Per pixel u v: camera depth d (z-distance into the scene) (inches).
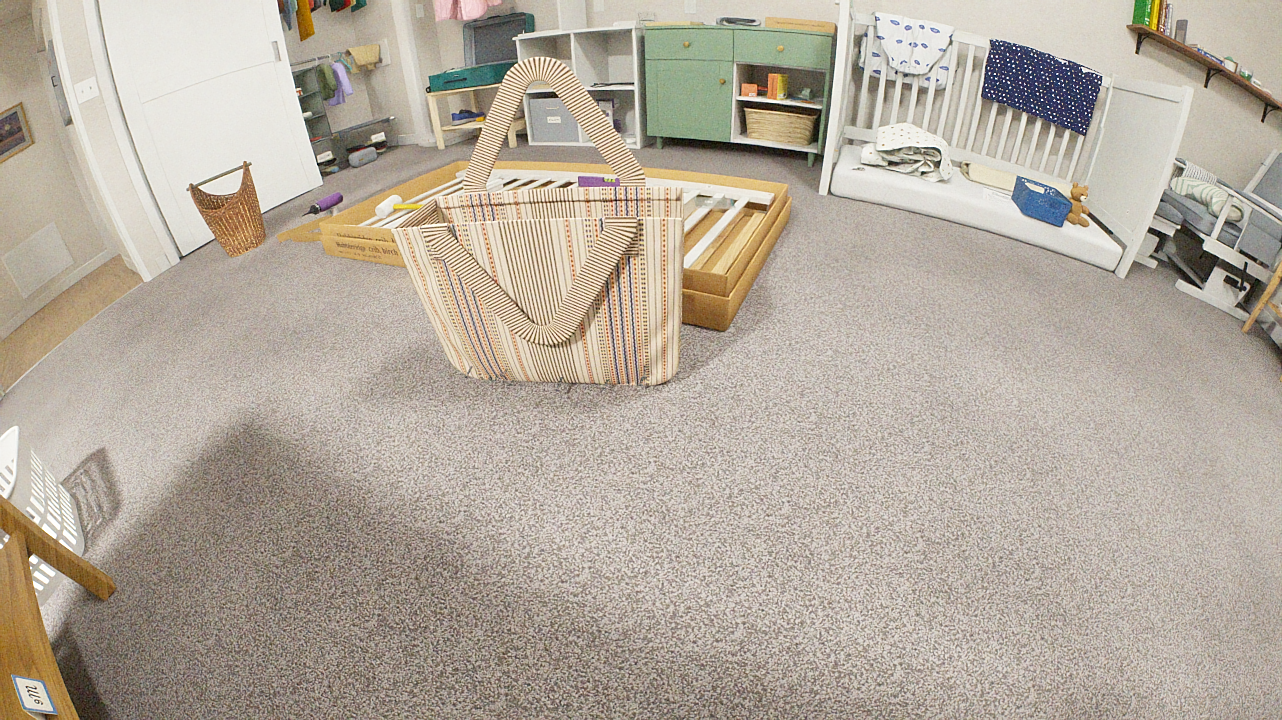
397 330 40.59
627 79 95.98
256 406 32.76
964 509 23.57
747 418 30.66
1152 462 23.51
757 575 21.87
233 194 64.31
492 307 27.59
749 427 30.01
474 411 31.95
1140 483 22.33
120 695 12.00
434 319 29.91
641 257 24.88
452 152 105.55
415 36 97.59
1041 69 52.27
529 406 32.22
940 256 50.66
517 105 24.11
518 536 24.16
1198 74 33.60
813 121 76.58
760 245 45.99
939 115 73.55
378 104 119.97
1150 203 40.10
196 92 56.26
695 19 80.46
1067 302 42.65
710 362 35.37
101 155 43.43
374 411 32.13
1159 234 57.35
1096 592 17.26
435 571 22.27
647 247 24.29
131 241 56.11
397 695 16.62
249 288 51.74
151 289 58.31
